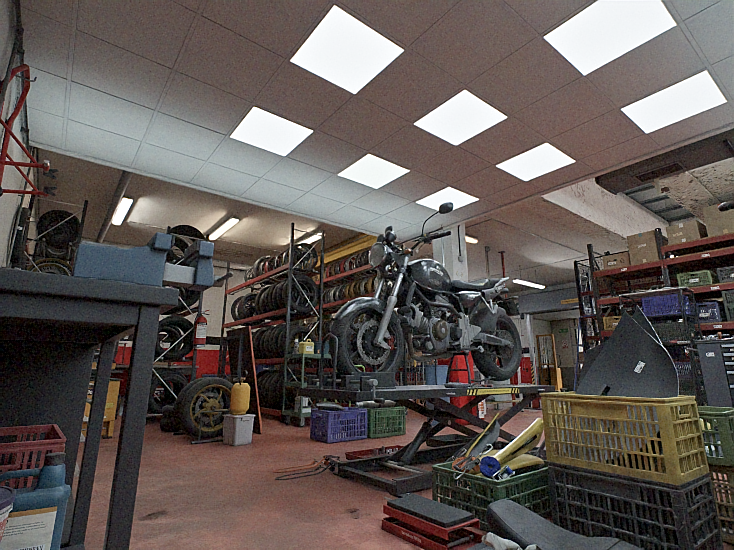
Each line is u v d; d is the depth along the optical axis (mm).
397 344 2818
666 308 5909
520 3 2393
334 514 1995
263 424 5404
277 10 2448
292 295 6361
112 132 3705
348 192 4918
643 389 1799
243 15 2483
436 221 5844
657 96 3179
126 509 786
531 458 2062
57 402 1840
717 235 5927
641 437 1536
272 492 2354
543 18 2493
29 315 757
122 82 3064
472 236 8001
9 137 2857
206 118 3494
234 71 2945
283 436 4405
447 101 3249
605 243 8280
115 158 4158
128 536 780
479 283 3465
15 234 4090
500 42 2676
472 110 3359
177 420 4162
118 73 2972
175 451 3549
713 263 6503
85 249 940
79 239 5399
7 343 1775
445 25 2547
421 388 2727
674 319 6088
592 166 4273
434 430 3244
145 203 6504
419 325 2952
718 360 3341
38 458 1765
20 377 1780
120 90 3152
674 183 5648
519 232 7761
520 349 3675
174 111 3401
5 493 856
